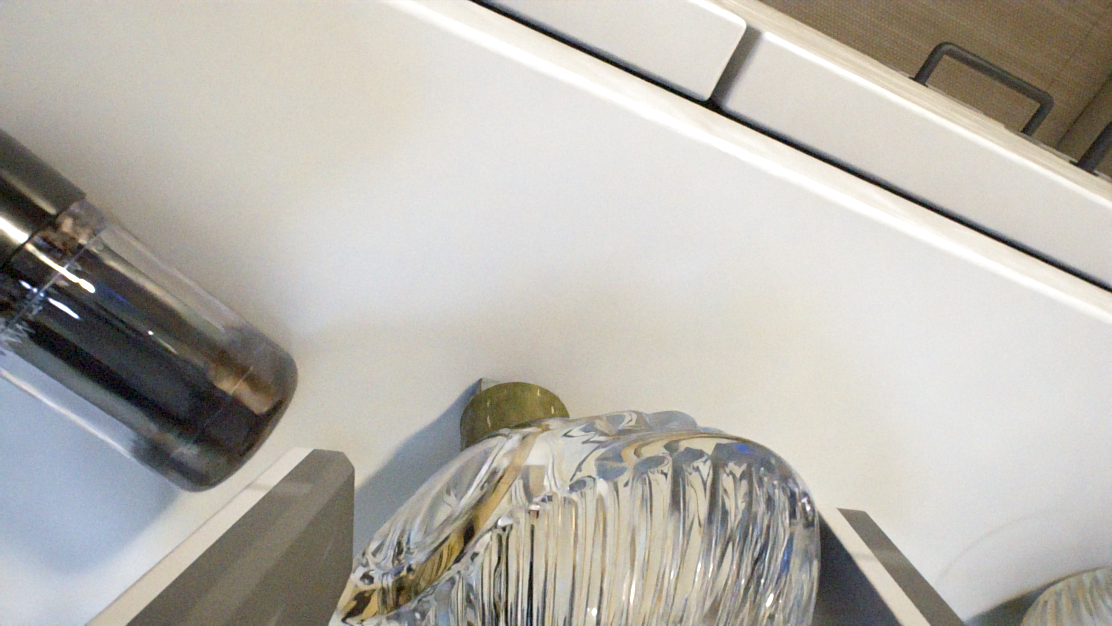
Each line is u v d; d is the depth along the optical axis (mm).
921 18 995
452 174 135
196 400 123
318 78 126
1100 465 178
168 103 127
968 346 159
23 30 120
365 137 131
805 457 173
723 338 155
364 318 149
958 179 173
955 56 592
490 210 139
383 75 126
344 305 147
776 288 150
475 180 136
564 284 147
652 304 151
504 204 139
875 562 88
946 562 192
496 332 152
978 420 169
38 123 127
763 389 162
